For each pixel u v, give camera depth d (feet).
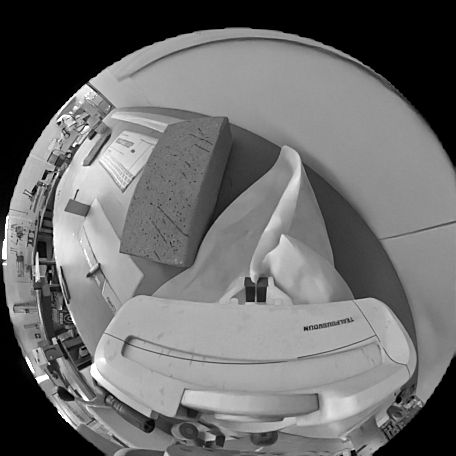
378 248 0.609
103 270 0.803
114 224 0.802
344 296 0.333
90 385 1.582
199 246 0.619
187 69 0.260
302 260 0.313
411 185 0.212
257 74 0.247
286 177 0.655
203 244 0.613
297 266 0.327
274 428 0.451
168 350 0.197
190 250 0.537
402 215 0.354
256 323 0.241
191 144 0.519
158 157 0.538
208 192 0.585
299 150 0.631
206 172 0.511
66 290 0.874
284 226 0.452
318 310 0.250
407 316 0.541
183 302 0.300
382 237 0.583
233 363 0.182
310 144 0.532
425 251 0.286
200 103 0.646
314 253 0.333
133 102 0.837
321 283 0.322
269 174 0.685
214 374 0.165
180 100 0.667
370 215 0.572
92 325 0.833
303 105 0.328
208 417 0.517
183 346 0.200
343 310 0.237
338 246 0.644
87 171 0.951
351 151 0.379
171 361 0.179
